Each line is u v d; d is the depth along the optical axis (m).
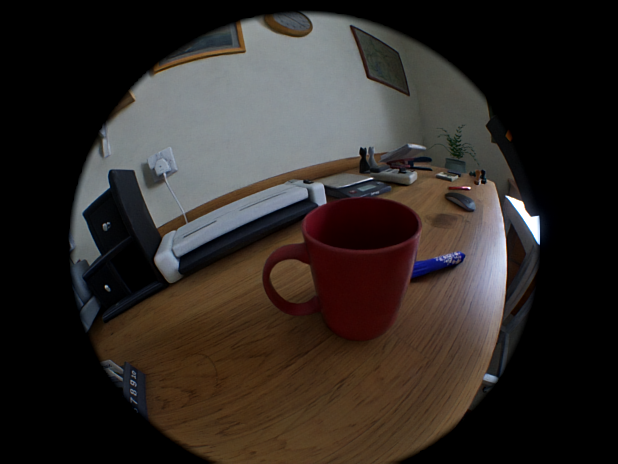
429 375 0.082
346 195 0.387
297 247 0.114
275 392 0.101
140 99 0.204
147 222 0.236
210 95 0.349
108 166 0.235
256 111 0.462
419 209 0.305
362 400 0.085
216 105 0.380
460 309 0.117
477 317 0.100
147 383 0.091
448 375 0.074
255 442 0.062
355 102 0.652
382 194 0.408
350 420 0.073
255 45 0.304
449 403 0.054
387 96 0.743
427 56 0.508
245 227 0.299
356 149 0.776
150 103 0.239
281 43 0.339
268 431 0.072
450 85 0.578
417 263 0.164
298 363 0.122
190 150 0.404
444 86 0.634
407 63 0.700
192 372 0.115
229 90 0.374
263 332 0.154
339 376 0.106
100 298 0.160
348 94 0.611
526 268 0.135
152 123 0.283
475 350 0.077
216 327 0.164
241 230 0.291
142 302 0.215
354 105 0.657
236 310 0.183
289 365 0.121
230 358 0.131
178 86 0.267
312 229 0.131
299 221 0.353
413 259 0.087
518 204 0.219
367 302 0.095
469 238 0.195
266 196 0.332
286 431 0.072
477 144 0.722
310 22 0.278
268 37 0.298
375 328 0.114
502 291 0.102
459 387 0.060
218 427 0.070
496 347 0.398
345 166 0.754
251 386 0.106
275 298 0.137
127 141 0.251
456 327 0.104
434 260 0.161
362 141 0.777
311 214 0.127
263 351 0.136
